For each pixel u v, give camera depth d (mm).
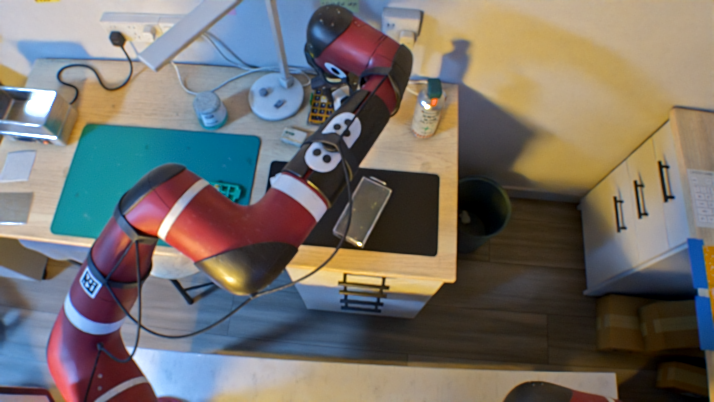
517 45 1166
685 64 1145
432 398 1114
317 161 703
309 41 816
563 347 1763
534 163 1725
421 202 1183
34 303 1816
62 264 1877
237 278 650
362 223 1161
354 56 792
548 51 1172
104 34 1261
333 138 703
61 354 777
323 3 1100
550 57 1192
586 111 1390
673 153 1299
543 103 1379
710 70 1150
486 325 1796
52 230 1151
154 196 639
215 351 1758
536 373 1134
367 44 782
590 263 1768
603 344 1708
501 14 1076
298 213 685
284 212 678
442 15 1100
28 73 1462
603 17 1043
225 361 1144
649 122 1402
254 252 650
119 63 1343
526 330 1788
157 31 1188
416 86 1311
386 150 1237
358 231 1152
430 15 1104
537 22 1085
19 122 1139
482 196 1829
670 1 969
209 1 889
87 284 717
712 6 961
